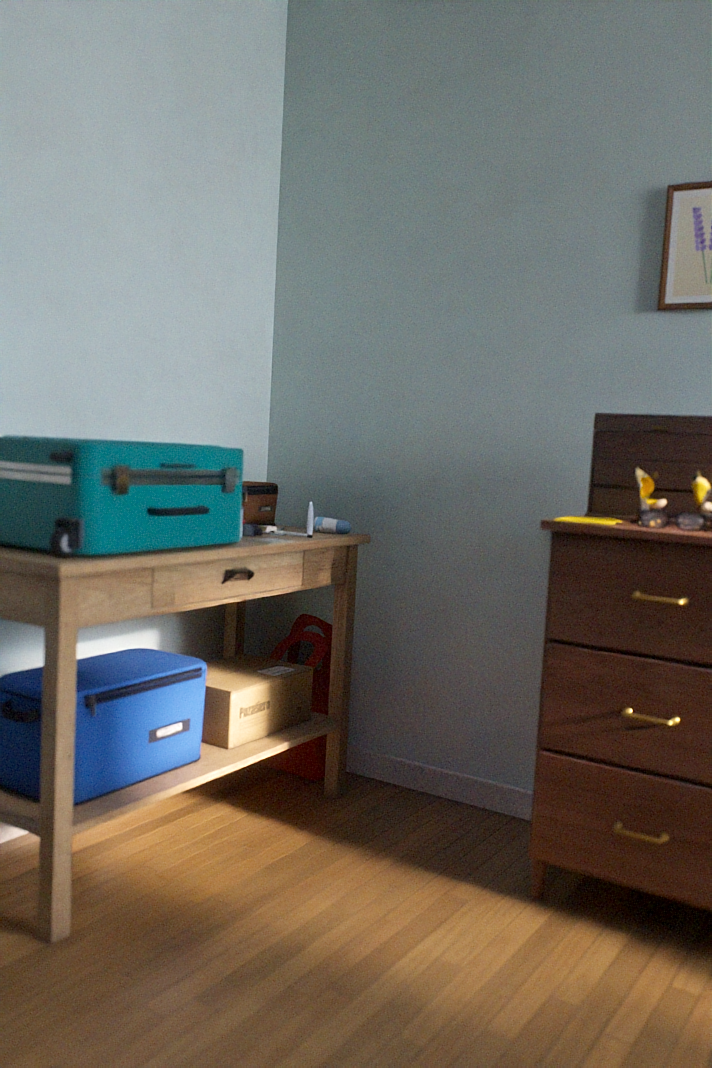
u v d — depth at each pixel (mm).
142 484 1959
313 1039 1616
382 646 2866
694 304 2328
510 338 2600
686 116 2328
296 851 2353
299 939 1938
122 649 2603
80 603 1860
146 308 2560
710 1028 1707
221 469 2166
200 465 2105
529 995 1781
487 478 2657
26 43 2173
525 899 2164
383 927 2004
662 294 2366
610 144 2430
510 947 1950
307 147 2923
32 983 1735
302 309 2962
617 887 2249
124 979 1763
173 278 2635
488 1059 1587
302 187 2940
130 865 2230
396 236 2773
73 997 1699
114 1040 1585
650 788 1975
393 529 2826
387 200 2783
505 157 2582
